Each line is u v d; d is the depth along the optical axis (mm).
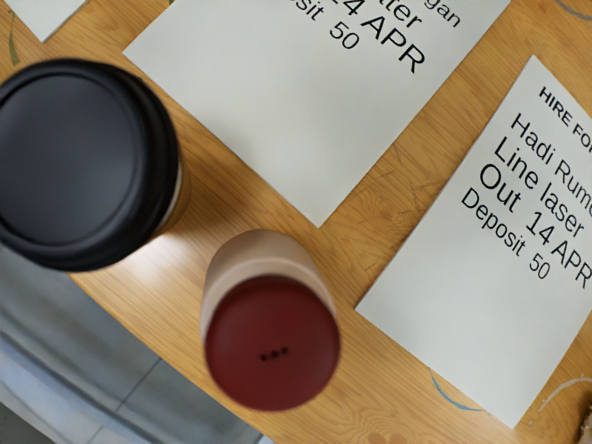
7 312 1016
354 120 210
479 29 220
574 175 226
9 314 1017
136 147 97
